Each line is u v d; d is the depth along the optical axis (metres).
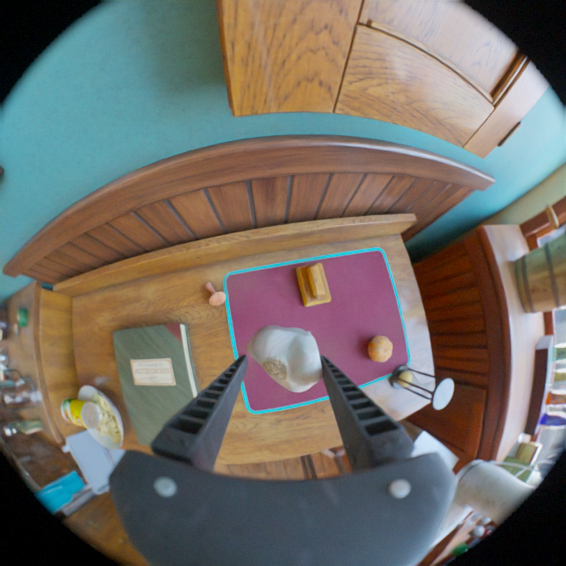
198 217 0.297
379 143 0.186
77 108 0.052
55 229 0.148
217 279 0.414
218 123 0.147
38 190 0.088
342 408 0.084
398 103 0.073
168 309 0.389
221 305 0.399
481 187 0.260
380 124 0.168
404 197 0.341
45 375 0.201
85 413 0.209
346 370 0.372
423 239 0.690
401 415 0.342
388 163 0.216
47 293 0.287
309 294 0.390
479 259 0.363
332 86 0.066
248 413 0.340
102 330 0.359
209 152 0.166
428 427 0.542
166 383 0.315
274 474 0.858
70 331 0.365
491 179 0.224
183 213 0.274
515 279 0.280
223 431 0.078
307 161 0.205
